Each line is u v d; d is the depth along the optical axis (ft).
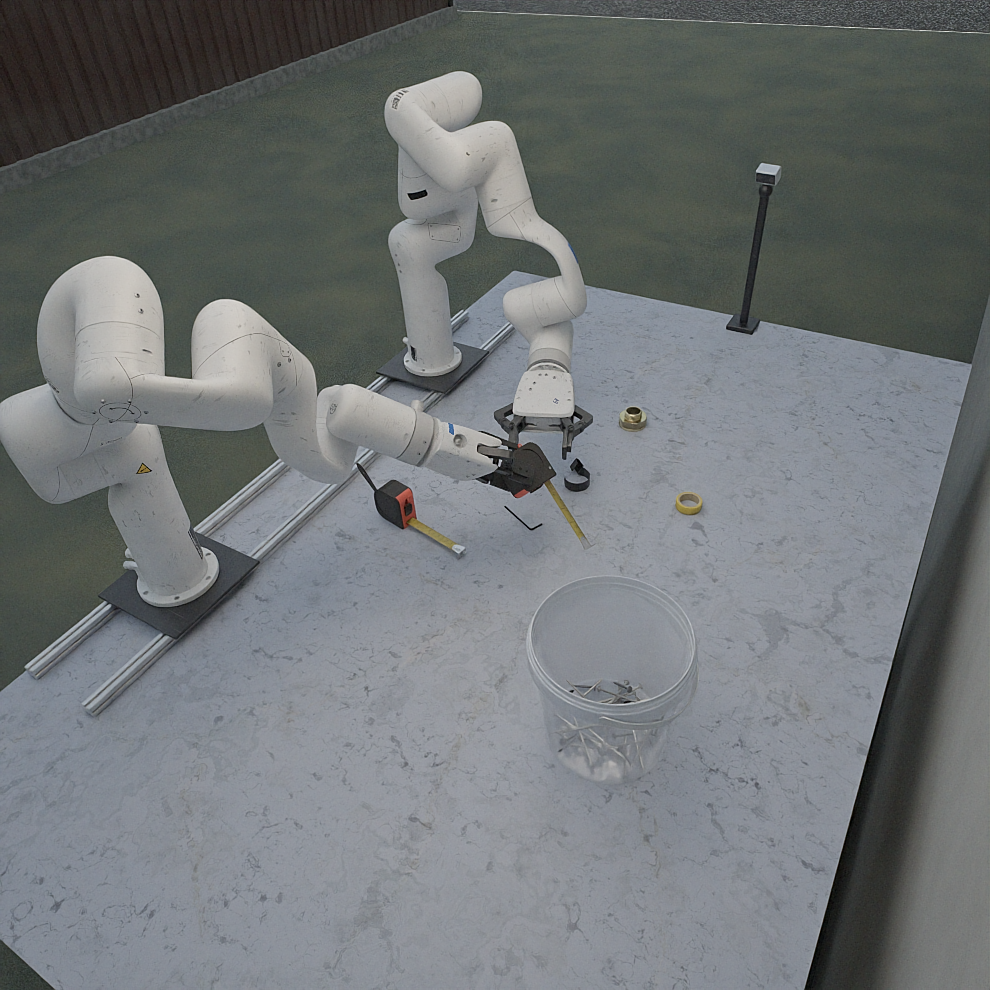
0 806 3.285
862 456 4.651
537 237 4.141
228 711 3.571
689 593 3.933
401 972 2.718
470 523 4.421
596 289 6.464
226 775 3.329
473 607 3.950
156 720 3.559
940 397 5.046
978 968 1.976
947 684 3.808
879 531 4.177
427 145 3.934
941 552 6.050
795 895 2.828
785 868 2.901
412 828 3.104
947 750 3.272
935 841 2.923
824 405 5.058
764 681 3.517
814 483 4.497
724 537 4.214
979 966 1.973
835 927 4.781
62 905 2.961
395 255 4.958
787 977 2.635
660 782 3.185
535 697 3.527
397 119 4.002
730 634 3.725
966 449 6.875
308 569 4.225
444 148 3.883
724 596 3.904
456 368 5.509
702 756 3.260
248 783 3.295
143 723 3.551
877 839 4.324
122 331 2.577
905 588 3.871
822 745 3.264
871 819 4.834
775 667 3.569
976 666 3.271
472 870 2.966
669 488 4.541
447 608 3.956
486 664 3.681
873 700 3.410
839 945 4.377
